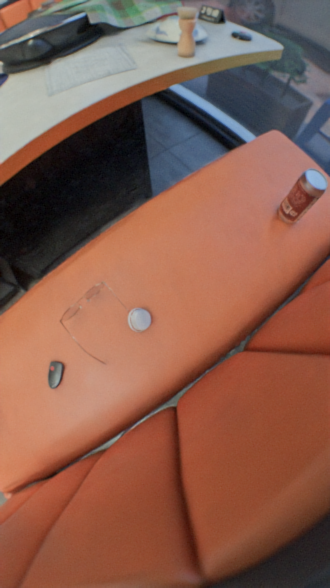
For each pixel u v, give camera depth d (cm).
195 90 124.9
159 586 6.9
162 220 59.2
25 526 18.8
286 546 7.1
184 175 115.0
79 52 39.6
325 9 83.8
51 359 52.3
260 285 55.0
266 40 40.7
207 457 17.6
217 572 7.2
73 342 53.1
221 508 11.1
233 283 54.8
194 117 121.5
